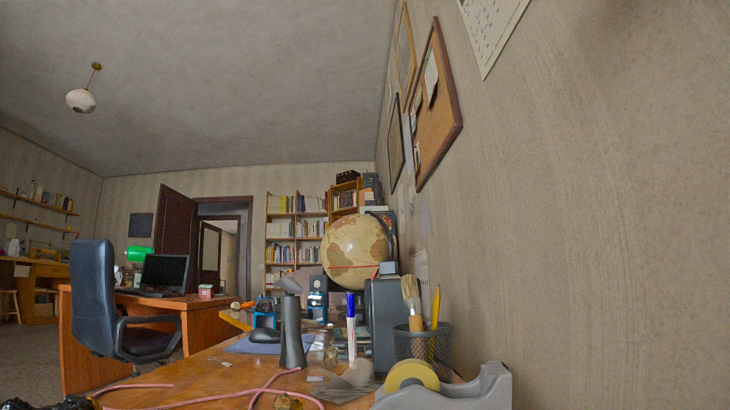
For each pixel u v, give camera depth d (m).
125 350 0.923
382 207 2.488
